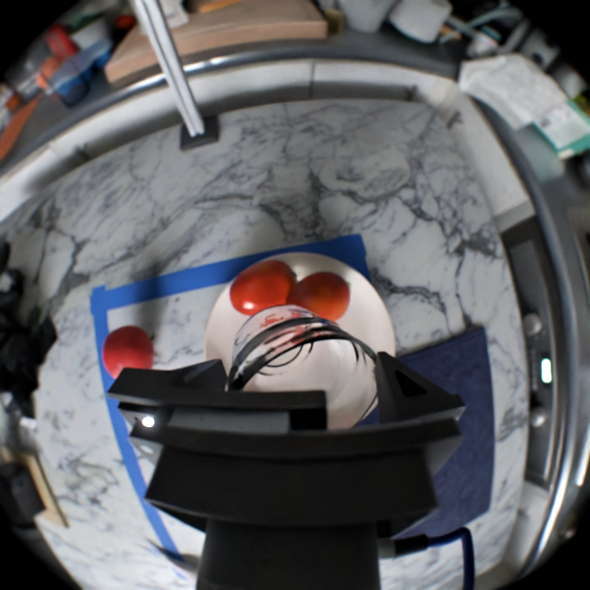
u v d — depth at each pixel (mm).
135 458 251
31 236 292
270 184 308
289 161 314
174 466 58
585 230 256
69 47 248
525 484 316
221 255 292
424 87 406
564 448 226
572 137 226
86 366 266
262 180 308
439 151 328
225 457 61
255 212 301
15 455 216
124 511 234
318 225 300
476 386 271
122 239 293
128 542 222
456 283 295
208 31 264
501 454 259
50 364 263
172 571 216
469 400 268
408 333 284
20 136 274
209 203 302
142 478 246
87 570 189
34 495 193
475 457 255
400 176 316
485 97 300
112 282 284
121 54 266
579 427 209
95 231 295
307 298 220
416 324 286
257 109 329
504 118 290
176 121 431
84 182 308
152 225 297
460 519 238
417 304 289
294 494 51
